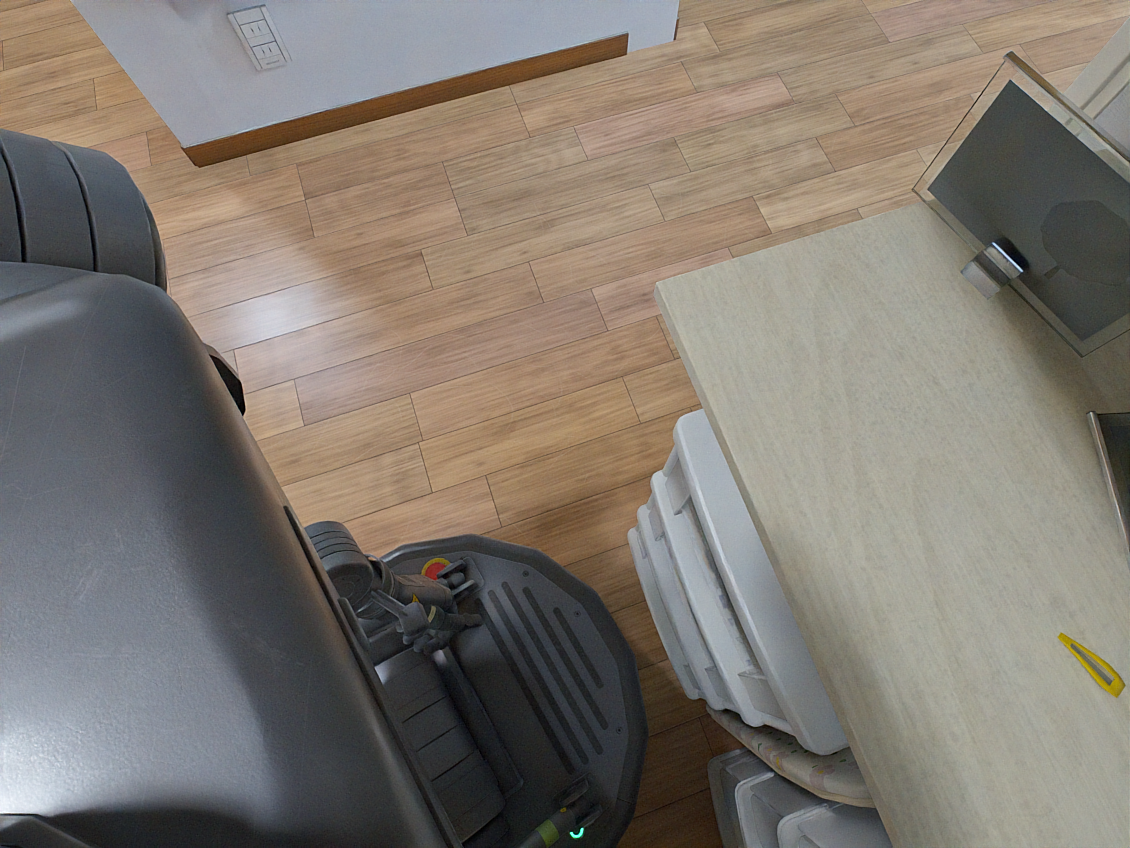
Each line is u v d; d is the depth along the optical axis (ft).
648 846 3.396
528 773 2.771
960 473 1.421
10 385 0.459
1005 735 1.249
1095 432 1.439
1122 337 1.535
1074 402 1.479
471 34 4.588
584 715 2.849
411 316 4.401
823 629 1.311
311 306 4.419
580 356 4.317
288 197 4.709
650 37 5.139
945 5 5.422
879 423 1.458
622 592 3.822
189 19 3.850
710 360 1.504
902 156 4.891
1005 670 1.288
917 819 1.201
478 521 3.950
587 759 2.788
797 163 4.856
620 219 4.674
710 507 1.891
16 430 0.446
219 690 0.406
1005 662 1.293
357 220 4.650
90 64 5.116
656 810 3.452
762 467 1.421
